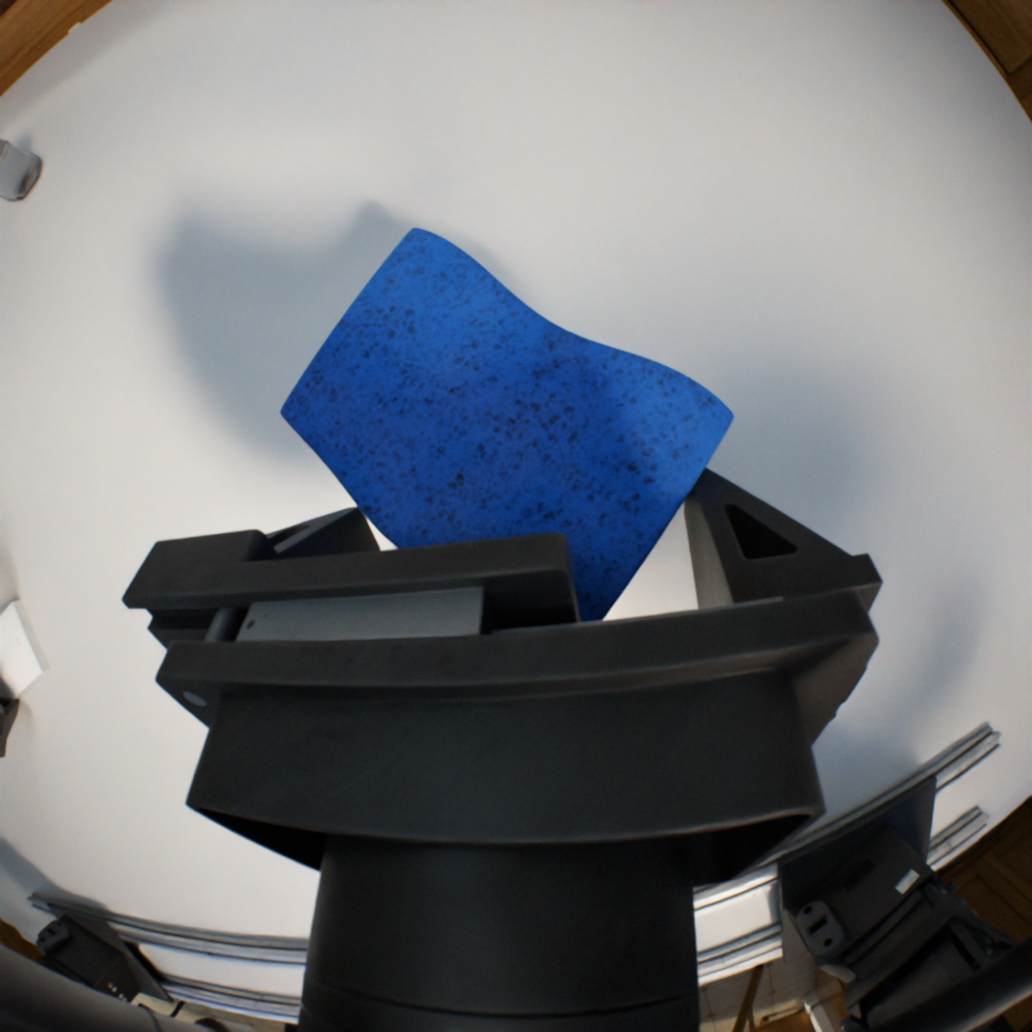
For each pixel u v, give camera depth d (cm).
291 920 30.2
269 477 28.4
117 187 27.9
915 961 17.4
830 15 24.9
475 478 11.9
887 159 25.8
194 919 30.8
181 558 8.7
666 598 27.9
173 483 28.7
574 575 11.5
